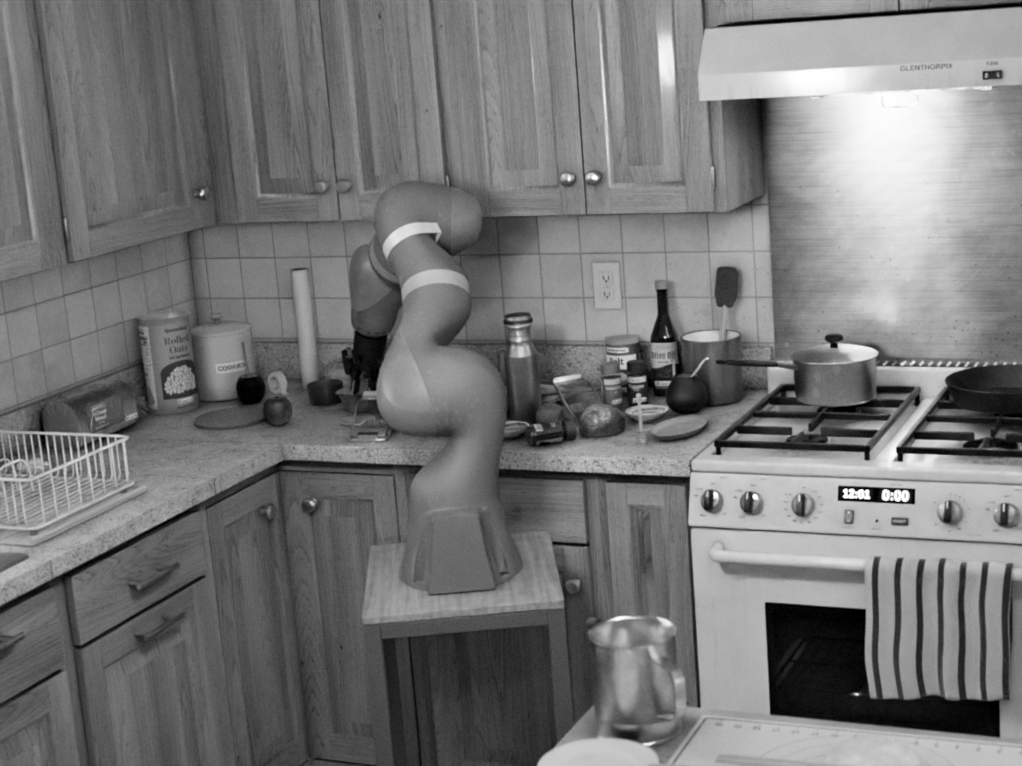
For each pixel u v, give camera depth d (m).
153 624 3.597
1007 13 3.341
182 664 3.695
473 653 3.936
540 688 3.885
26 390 4.131
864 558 3.425
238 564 3.922
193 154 4.180
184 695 3.703
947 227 3.880
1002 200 3.818
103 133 3.869
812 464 3.462
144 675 3.574
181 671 3.692
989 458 3.442
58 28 3.722
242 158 4.215
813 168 3.972
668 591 3.705
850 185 3.947
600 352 4.281
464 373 3.293
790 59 3.490
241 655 3.948
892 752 2.098
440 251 3.474
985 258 3.861
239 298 4.691
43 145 3.685
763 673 3.570
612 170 3.843
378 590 3.369
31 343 4.144
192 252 4.719
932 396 3.905
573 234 4.254
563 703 3.279
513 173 3.938
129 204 3.963
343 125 4.083
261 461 3.903
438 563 3.298
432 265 3.441
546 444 3.791
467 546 3.293
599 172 3.850
